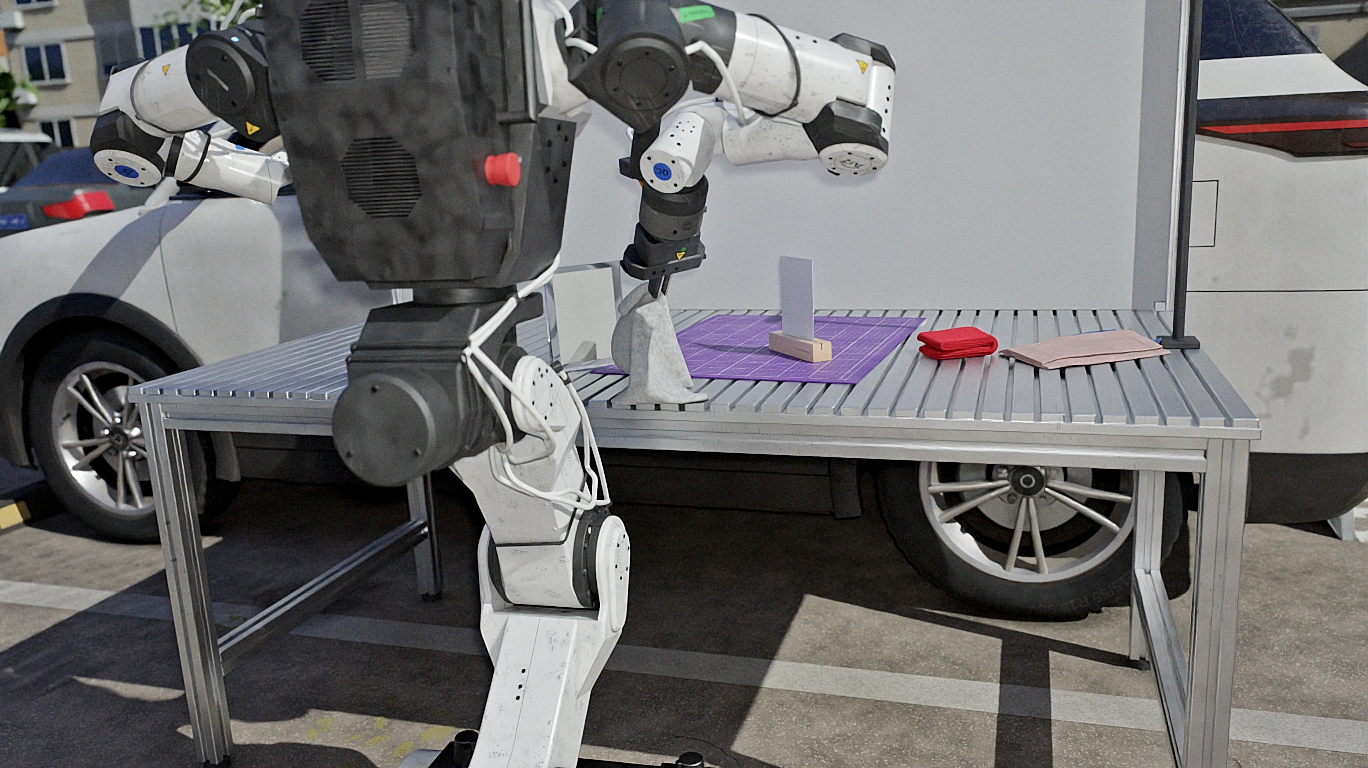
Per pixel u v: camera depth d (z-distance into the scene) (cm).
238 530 336.0
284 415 177.3
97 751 211.2
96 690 236.2
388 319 112.2
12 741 216.5
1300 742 194.1
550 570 141.7
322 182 105.5
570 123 118.2
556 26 110.3
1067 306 216.5
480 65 102.5
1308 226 210.1
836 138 117.2
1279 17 221.4
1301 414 218.6
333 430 105.3
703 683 226.1
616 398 157.7
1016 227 216.0
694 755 154.4
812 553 294.3
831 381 161.8
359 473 105.4
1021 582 246.3
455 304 114.8
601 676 231.3
